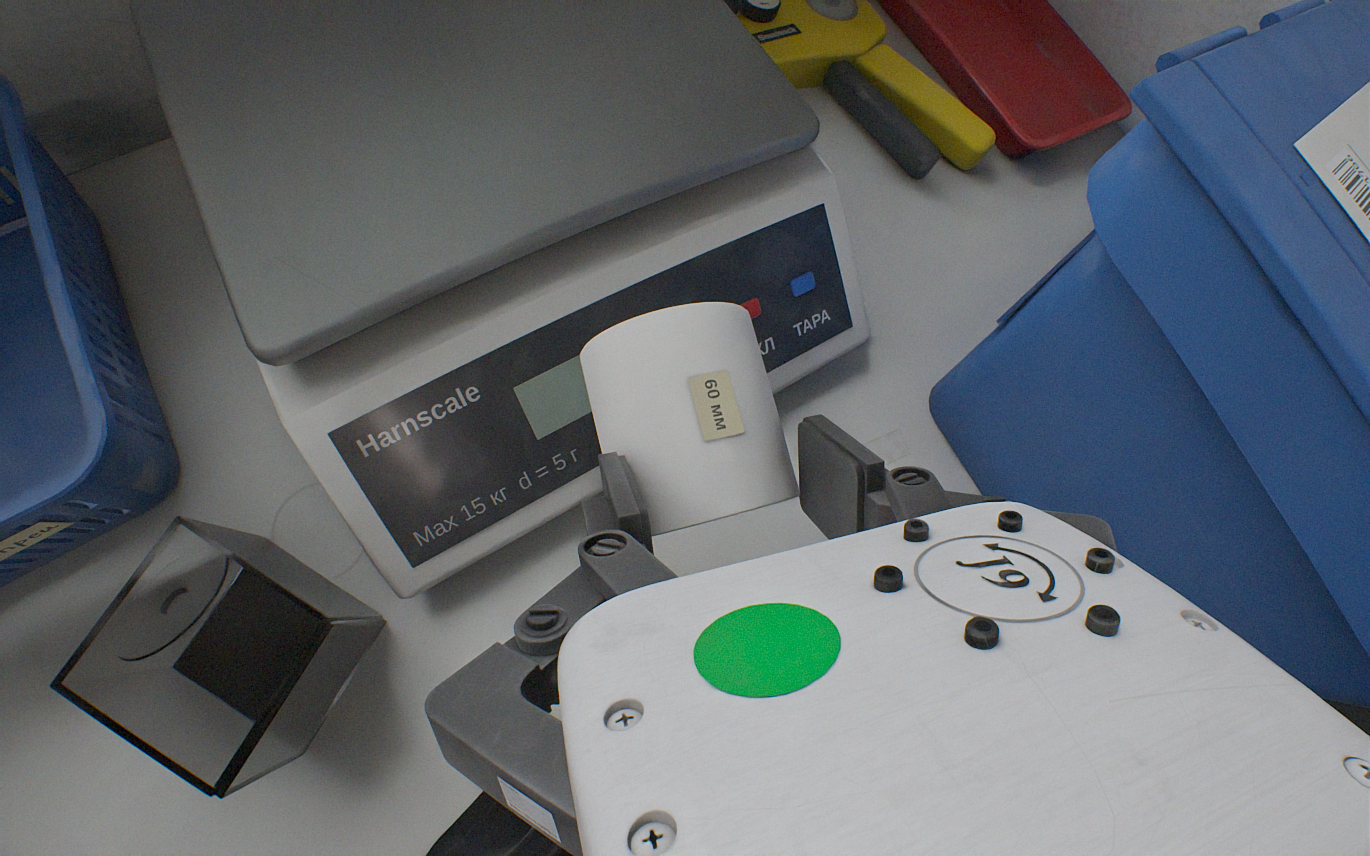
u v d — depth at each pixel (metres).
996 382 0.320
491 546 0.292
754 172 0.322
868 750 0.065
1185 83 0.163
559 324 0.281
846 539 0.114
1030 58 0.547
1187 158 0.159
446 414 0.265
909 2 0.480
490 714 0.096
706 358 0.176
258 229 0.230
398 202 0.248
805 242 0.336
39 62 0.284
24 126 0.236
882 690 0.073
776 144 0.303
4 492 0.257
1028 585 0.091
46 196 0.232
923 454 0.387
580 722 0.077
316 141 0.247
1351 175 0.174
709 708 0.075
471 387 0.268
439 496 0.272
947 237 0.448
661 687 0.080
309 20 0.266
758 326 0.335
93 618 0.255
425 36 0.277
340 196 0.242
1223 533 0.232
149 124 0.352
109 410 0.213
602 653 0.089
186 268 0.316
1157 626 0.079
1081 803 0.055
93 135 0.335
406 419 0.257
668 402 0.172
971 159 0.454
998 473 0.358
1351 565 0.171
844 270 0.355
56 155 0.330
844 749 0.066
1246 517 0.219
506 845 0.264
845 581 0.098
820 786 0.062
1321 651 0.212
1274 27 0.196
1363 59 0.212
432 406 0.261
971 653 0.077
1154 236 0.183
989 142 0.448
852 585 0.097
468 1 0.290
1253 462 0.187
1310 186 0.165
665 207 0.303
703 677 0.080
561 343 0.284
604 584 0.119
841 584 0.098
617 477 0.156
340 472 0.248
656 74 0.300
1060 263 0.258
